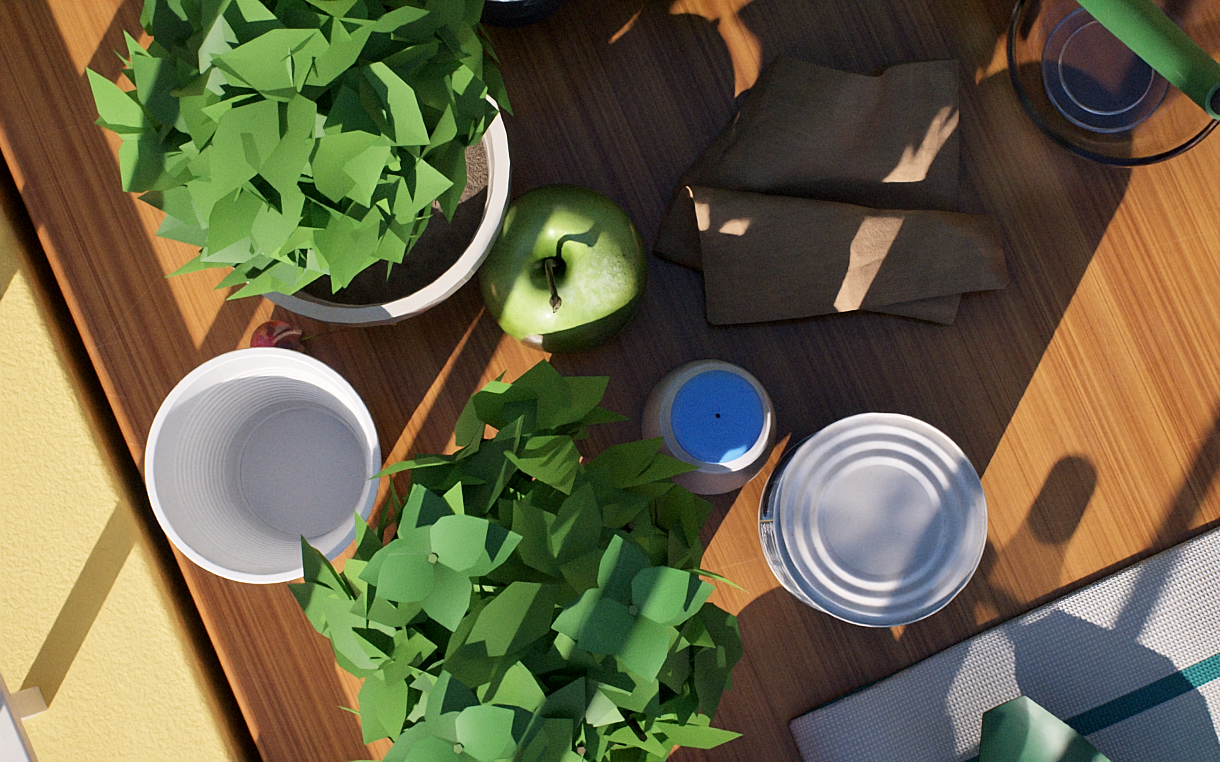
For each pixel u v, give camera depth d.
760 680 1.048
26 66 1.064
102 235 1.059
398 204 0.799
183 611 1.072
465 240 0.987
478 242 0.955
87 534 1.052
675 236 1.042
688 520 0.826
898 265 1.031
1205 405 1.055
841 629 1.049
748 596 1.050
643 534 0.801
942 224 1.037
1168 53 0.880
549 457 0.791
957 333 1.057
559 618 0.735
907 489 0.943
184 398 0.940
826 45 1.064
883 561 0.941
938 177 1.050
